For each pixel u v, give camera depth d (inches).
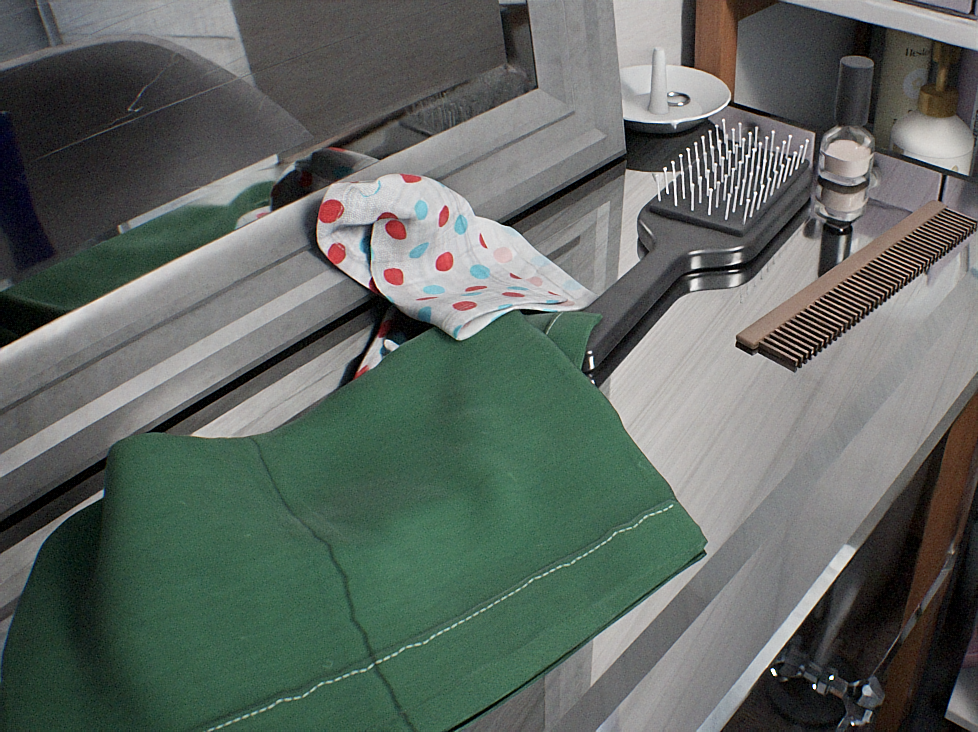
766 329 19.28
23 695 11.90
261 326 17.66
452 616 13.51
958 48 31.68
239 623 12.47
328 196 17.88
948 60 30.70
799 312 19.81
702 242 21.08
